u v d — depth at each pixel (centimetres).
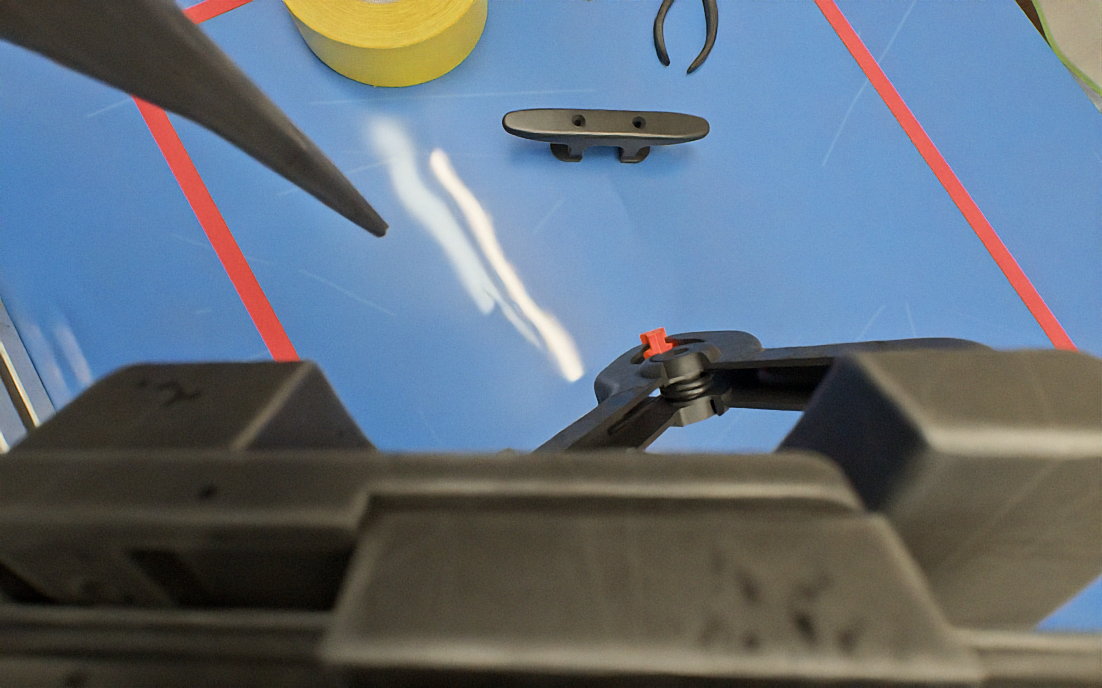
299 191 32.7
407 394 31.3
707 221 34.6
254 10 34.4
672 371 17.7
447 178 33.6
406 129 34.0
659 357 18.5
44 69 32.6
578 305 33.0
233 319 31.1
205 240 31.8
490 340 32.2
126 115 32.6
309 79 34.0
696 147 35.4
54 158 31.8
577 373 32.3
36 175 31.6
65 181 31.6
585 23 36.3
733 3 37.5
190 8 34.0
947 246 35.8
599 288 33.3
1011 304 35.5
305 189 6.2
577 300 33.0
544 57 35.6
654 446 32.0
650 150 35.1
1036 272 36.0
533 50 35.6
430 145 33.9
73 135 32.1
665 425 16.8
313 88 33.9
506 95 34.9
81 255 31.0
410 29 30.9
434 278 32.5
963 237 36.0
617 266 33.6
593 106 35.3
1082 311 35.8
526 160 34.3
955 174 36.7
